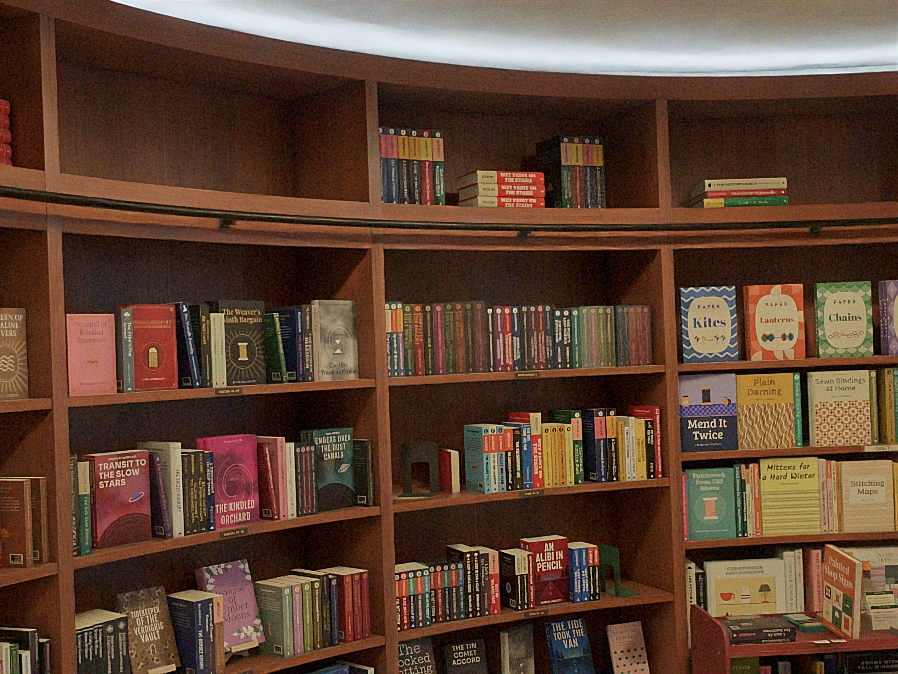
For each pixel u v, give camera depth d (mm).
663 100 3877
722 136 4233
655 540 3951
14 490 2618
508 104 3864
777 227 3865
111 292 3185
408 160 3570
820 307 3996
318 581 3310
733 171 4233
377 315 3441
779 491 3942
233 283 3489
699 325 3975
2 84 2710
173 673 3088
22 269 2693
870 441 3950
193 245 3388
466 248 3617
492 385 3986
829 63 4237
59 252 2696
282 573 3590
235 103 3517
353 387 3388
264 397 3561
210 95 3450
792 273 4234
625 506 4116
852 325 3999
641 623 4046
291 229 3263
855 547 3986
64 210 2714
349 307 3460
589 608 3774
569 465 3777
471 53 3901
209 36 3088
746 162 4234
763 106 4057
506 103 3847
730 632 3452
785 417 3944
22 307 2694
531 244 3721
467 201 3769
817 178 4239
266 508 3230
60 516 2671
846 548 3981
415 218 3527
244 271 3521
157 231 2942
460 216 3610
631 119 4005
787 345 3994
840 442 3947
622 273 4087
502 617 3649
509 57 3974
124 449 3199
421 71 3550
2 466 2716
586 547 3791
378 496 3435
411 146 3580
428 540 3875
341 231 3374
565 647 3884
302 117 3636
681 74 4291
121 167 3221
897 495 3940
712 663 3540
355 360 3471
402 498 3595
